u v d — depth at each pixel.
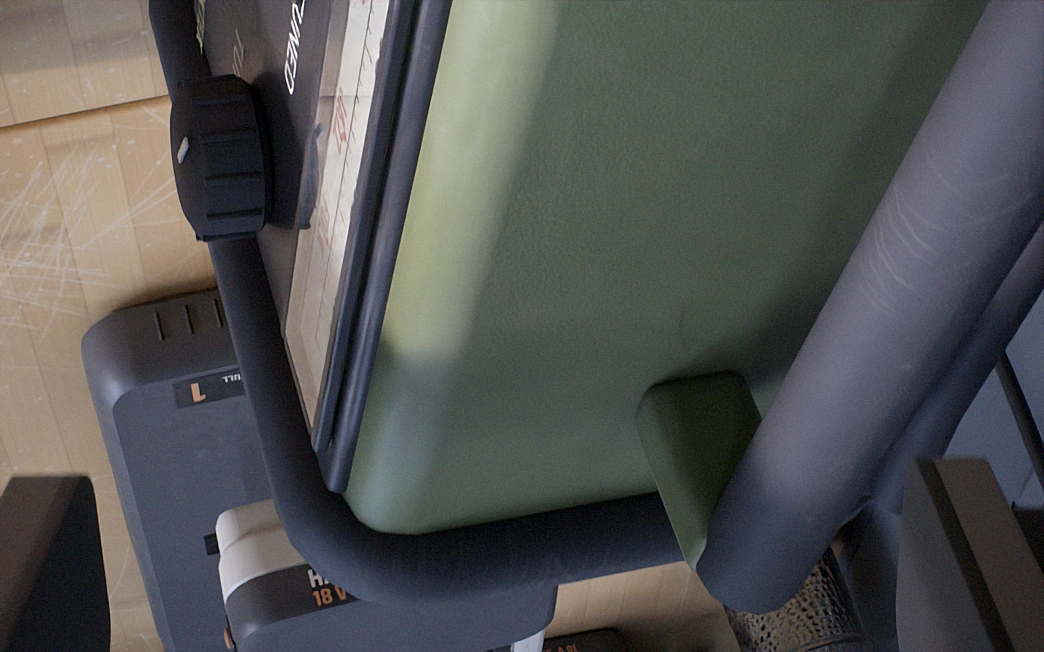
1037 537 0.169
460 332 0.357
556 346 0.371
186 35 0.498
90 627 0.178
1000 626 0.149
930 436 0.408
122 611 0.838
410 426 0.385
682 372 0.395
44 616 0.161
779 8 0.302
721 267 0.364
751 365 0.402
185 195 0.432
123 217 0.606
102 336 0.634
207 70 0.492
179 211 0.612
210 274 0.646
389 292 0.360
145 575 0.749
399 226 0.343
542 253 0.342
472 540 0.424
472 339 0.359
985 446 0.817
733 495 0.361
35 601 0.158
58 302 0.634
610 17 0.292
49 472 0.722
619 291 0.361
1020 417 0.640
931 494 0.169
